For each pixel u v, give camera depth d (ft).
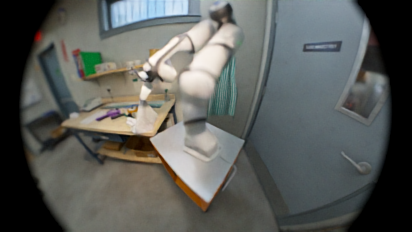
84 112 2.248
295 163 1.642
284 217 1.373
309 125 1.415
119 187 2.308
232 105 3.862
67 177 1.572
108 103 3.135
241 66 3.139
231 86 3.480
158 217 1.792
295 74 1.721
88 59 1.804
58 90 2.646
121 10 1.802
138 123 1.630
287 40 1.716
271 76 2.638
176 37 1.022
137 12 1.995
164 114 2.435
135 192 2.340
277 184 2.060
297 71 1.648
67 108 3.438
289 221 1.156
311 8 0.797
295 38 1.465
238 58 2.985
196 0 1.882
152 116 1.952
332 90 0.907
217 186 0.905
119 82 2.984
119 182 2.481
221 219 1.888
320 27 0.814
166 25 2.250
